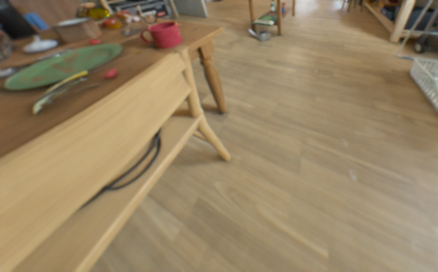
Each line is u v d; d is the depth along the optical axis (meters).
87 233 0.276
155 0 2.230
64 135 0.185
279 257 0.431
